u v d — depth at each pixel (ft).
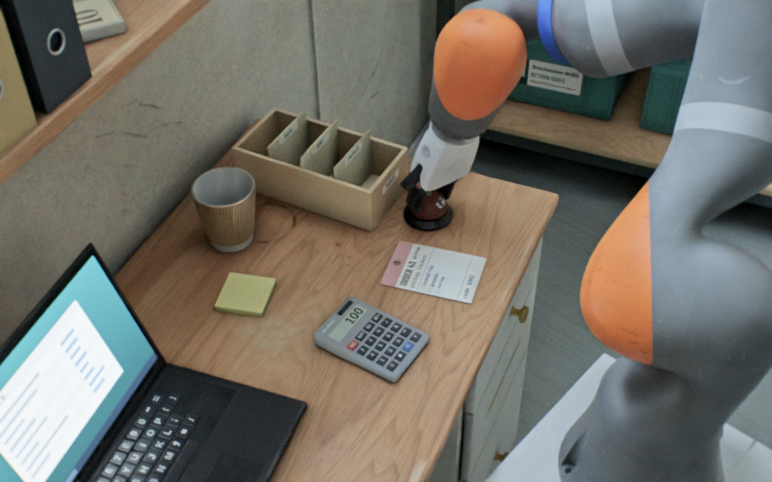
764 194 8.272
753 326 3.592
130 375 4.304
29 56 2.867
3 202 4.182
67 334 3.972
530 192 5.485
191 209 5.417
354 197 5.145
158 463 4.107
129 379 4.298
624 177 9.420
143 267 5.077
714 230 8.836
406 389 4.455
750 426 7.226
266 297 4.856
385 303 4.860
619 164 8.693
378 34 7.750
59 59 2.993
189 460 4.117
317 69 6.772
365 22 7.431
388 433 4.275
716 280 3.606
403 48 8.386
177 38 5.092
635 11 3.974
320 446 4.229
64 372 3.954
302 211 5.391
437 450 4.209
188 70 5.275
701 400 3.884
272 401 4.349
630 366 4.249
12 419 3.711
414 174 4.957
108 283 4.191
